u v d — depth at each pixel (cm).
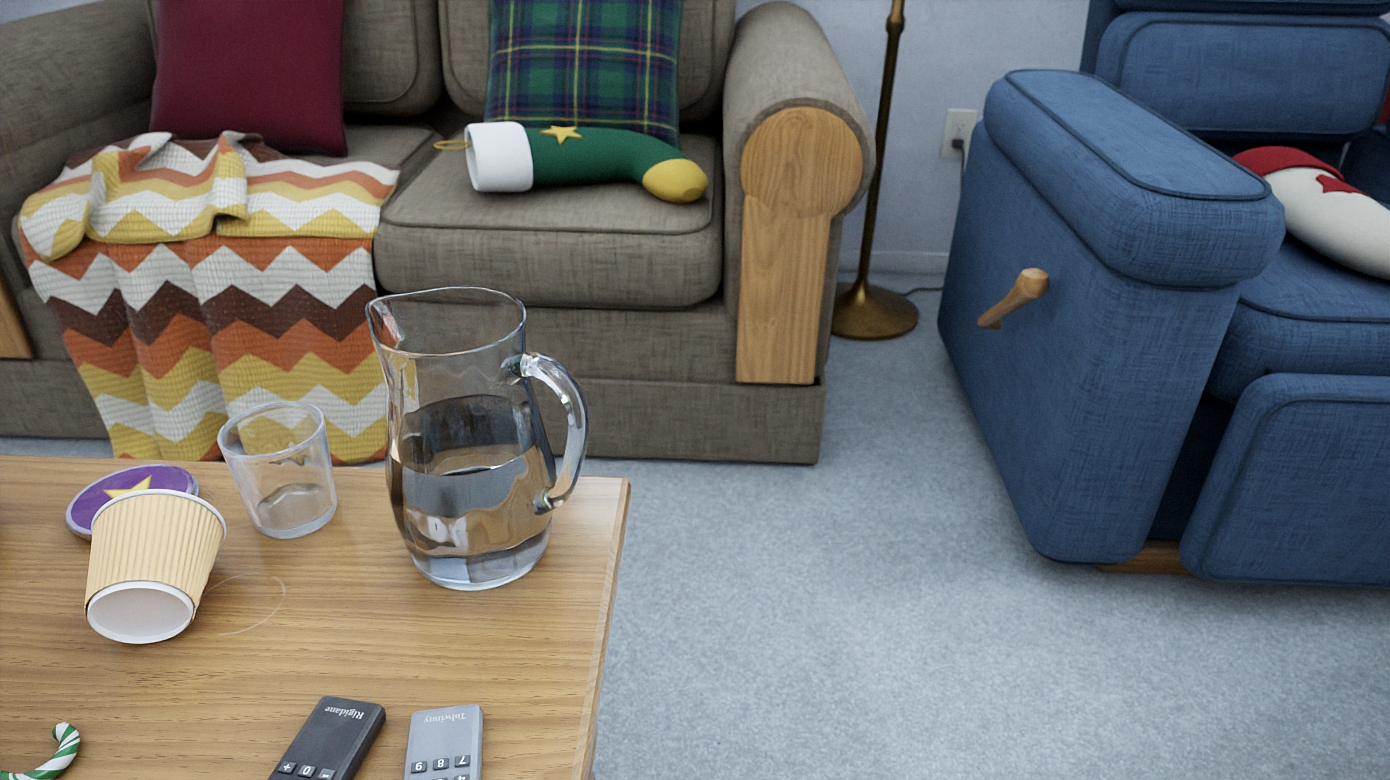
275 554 71.4
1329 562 115.3
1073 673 116.3
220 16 150.7
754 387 144.7
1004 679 115.2
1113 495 117.0
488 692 60.2
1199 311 102.4
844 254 224.0
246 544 72.3
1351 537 112.3
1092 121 118.9
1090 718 110.2
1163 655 119.2
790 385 145.2
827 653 118.4
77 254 133.8
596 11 149.1
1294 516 111.5
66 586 67.9
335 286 135.9
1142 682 115.2
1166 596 128.7
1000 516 143.6
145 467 78.0
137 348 139.8
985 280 150.8
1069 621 124.2
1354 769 104.7
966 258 162.7
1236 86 146.4
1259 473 108.7
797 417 147.4
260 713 58.4
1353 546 113.3
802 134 121.7
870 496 147.5
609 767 103.2
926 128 207.6
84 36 155.9
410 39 164.7
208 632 64.3
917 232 221.4
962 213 166.3
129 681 60.4
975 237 157.4
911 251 224.1
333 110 154.7
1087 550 122.2
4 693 59.4
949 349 172.3
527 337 142.5
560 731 57.6
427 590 68.3
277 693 59.8
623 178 143.0
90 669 61.2
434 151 170.7
